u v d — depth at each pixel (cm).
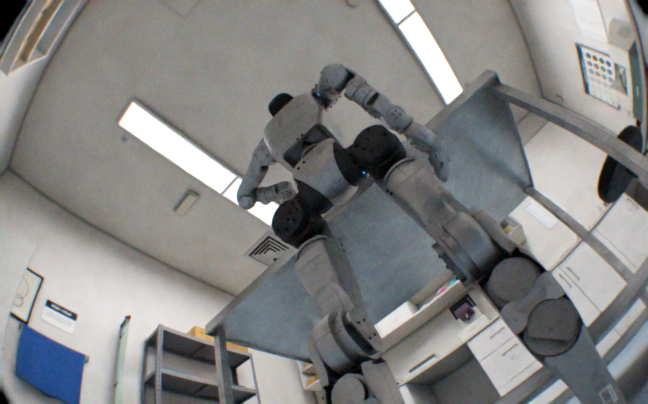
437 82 280.0
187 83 217.2
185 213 285.9
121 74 192.1
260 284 100.5
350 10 220.4
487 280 32.9
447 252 34.3
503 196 116.5
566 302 24.0
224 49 211.3
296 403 308.6
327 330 38.4
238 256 339.1
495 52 279.3
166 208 275.6
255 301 106.9
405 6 225.2
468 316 254.7
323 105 91.4
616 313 35.3
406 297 136.8
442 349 278.7
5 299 117.5
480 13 247.4
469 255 32.6
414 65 266.7
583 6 155.1
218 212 297.8
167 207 275.4
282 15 208.6
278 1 200.7
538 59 284.5
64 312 171.9
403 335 307.2
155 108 219.3
